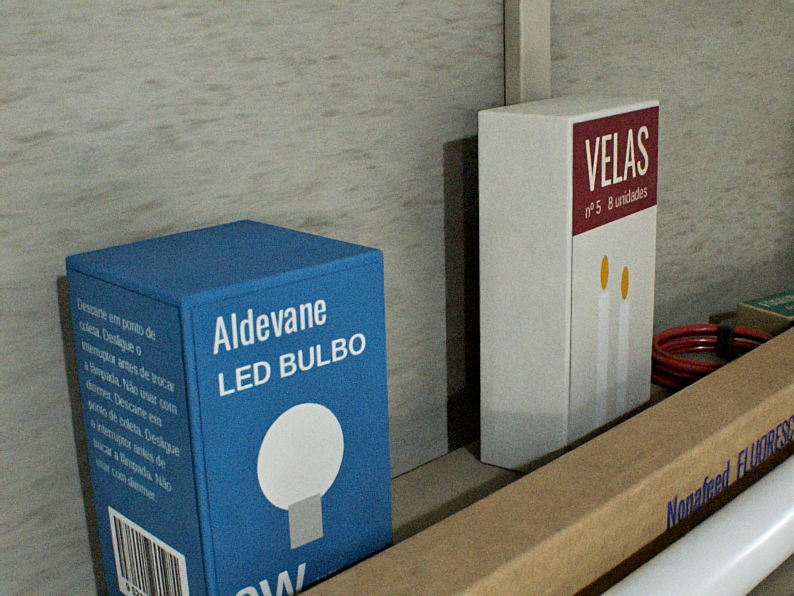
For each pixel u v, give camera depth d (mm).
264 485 287
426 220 438
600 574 333
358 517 312
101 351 297
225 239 317
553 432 416
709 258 614
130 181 337
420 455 461
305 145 386
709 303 623
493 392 428
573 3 483
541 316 407
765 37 622
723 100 597
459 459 445
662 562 311
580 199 394
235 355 273
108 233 335
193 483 275
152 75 336
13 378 319
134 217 341
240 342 273
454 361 466
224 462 277
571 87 493
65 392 333
